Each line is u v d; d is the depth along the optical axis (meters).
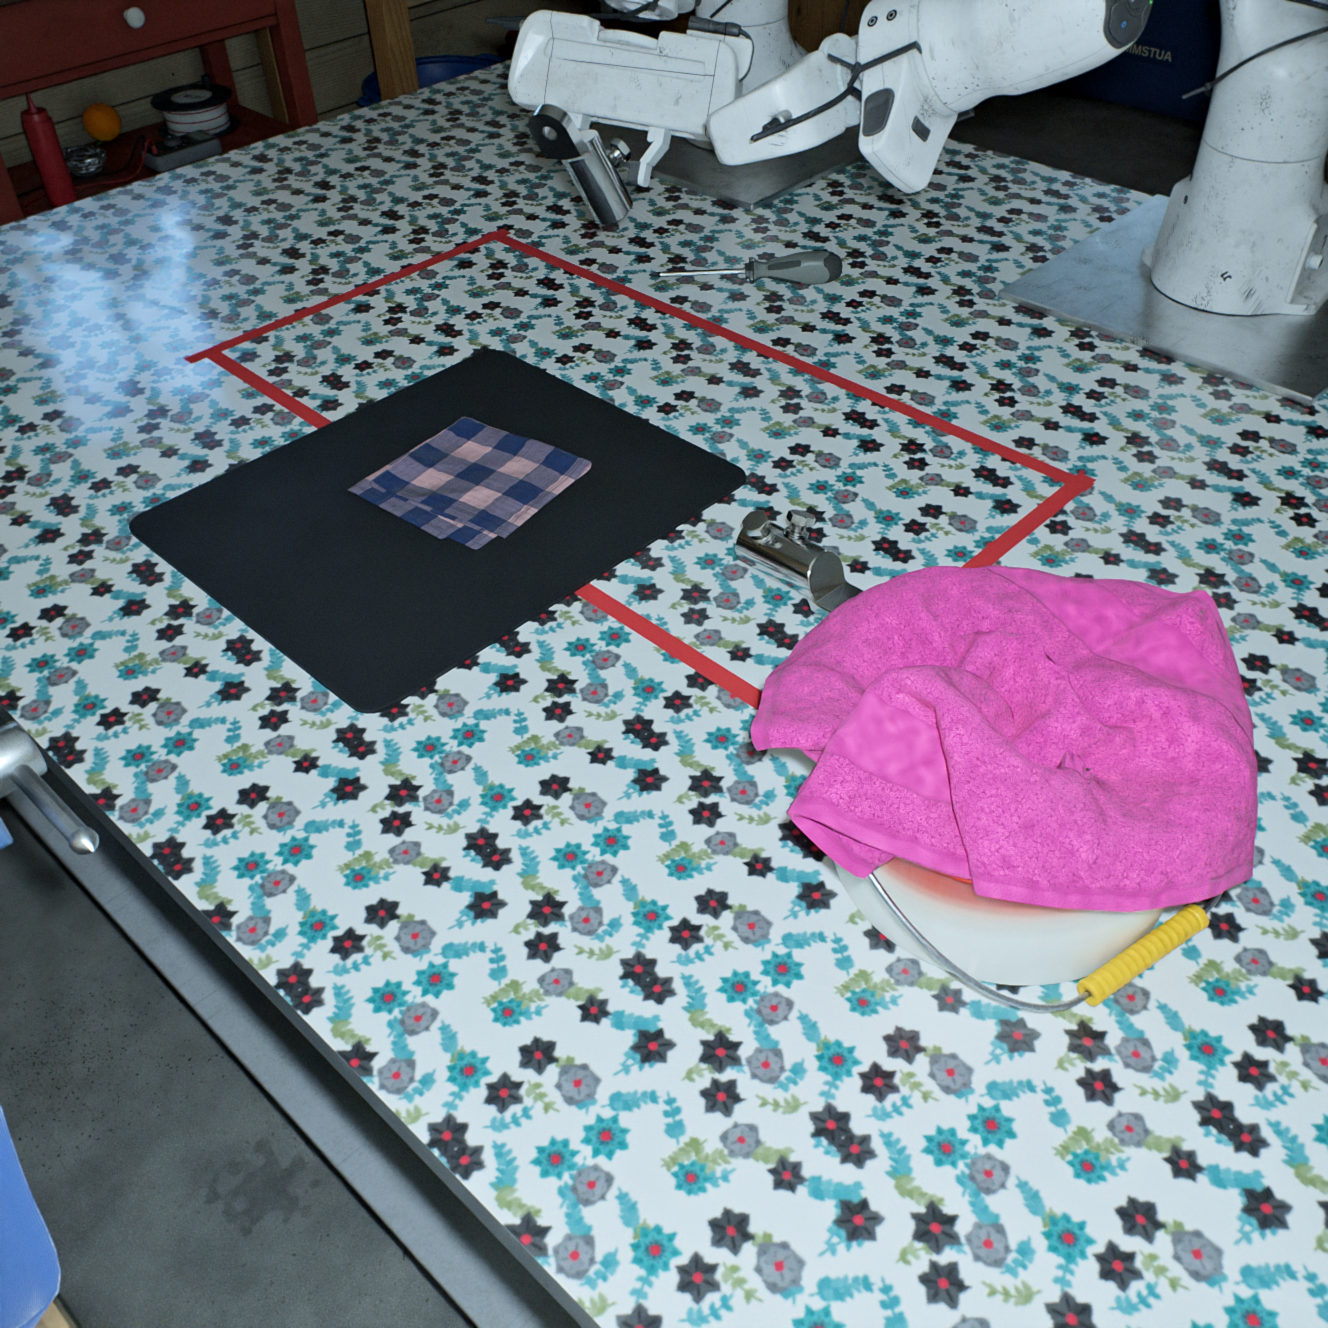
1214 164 1.203
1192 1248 0.599
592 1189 0.627
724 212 1.486
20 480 1.106
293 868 0.781
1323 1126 0.642
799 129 0.892
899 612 0.750
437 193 1.549
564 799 0.817
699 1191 0.625
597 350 1.251
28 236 1.485
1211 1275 0.590
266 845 0.795
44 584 0.996
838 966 0.719
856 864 0.641
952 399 1.166
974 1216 0.613
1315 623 0.925
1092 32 0.806
